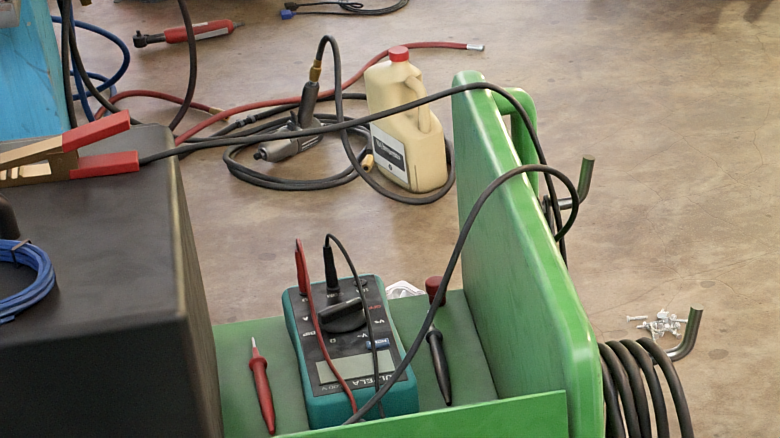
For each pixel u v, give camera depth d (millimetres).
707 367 3343
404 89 3852
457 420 1026
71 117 3821
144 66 4522
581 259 3685
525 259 1116
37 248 1128
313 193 3946
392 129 3873
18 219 1186
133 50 4605
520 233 1134
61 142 1221
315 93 4038
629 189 3935
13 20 3360
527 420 1039
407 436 1023
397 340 1389
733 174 3984
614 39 4615
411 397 1344
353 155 3833
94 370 1093
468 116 1287
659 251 3706
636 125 4198
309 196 3935
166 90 4402
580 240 3751
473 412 1025
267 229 3815
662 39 4609
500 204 1190
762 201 3877
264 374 1398
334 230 3806
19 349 1071
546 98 4329
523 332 1181
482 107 1283
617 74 4436
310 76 4018
